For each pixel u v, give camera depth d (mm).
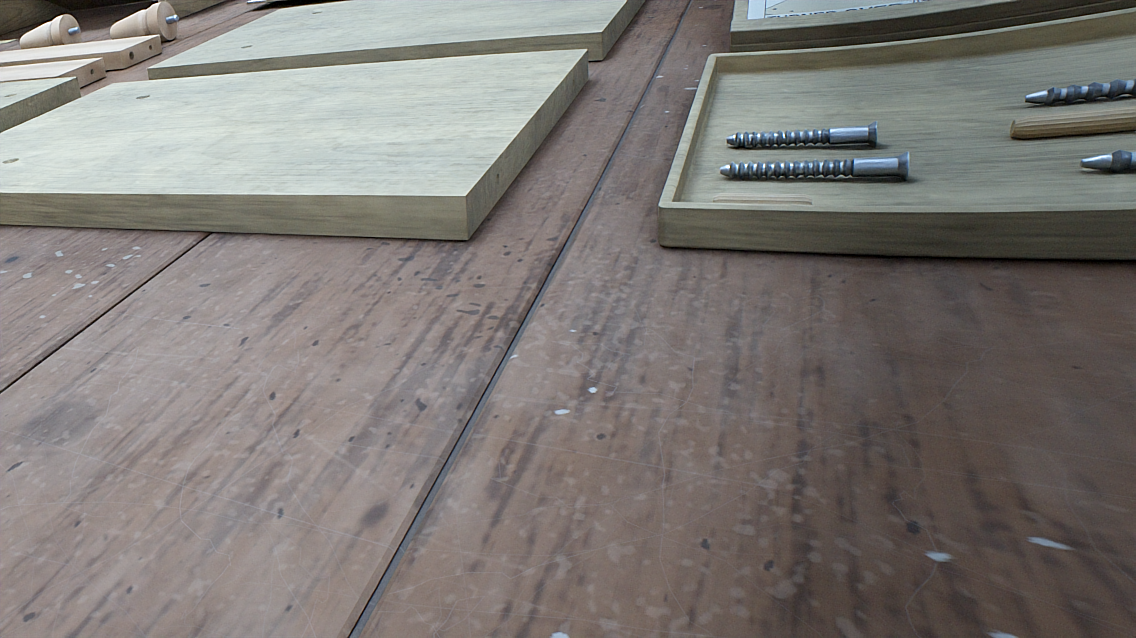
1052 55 425
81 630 208
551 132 479
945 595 174
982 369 233
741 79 485
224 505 240
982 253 280
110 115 636
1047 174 316
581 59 539
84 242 456
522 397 259
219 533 230
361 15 836
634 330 281
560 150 450
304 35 793
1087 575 177
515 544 206
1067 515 190
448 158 409
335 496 235
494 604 191
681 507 206
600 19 629
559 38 608
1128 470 200
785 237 304
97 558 230
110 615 211
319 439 260
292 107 555
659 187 382
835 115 407
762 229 307
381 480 238
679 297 294
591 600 187
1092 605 172
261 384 294
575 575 194
